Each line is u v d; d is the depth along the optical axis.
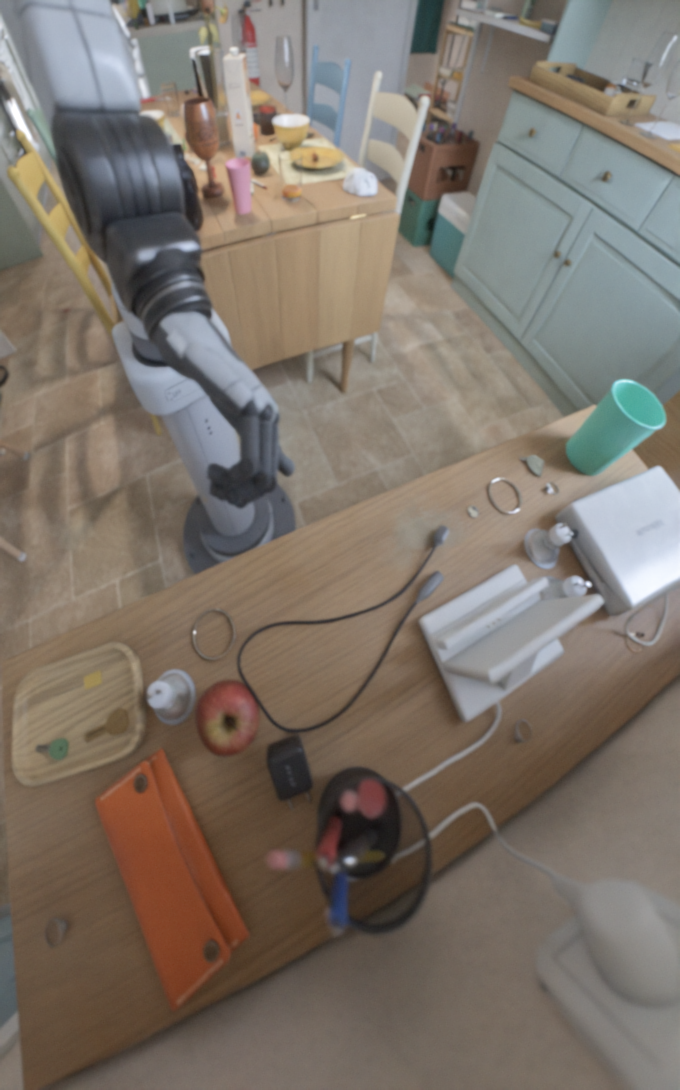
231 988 0.227
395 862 0.240
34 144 2.486
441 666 0.317
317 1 1.694
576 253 1.232
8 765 0.285
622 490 0.368
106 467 1.429
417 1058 0.140
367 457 1.443
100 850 0.262
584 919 0.131
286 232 0.850
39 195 2.575
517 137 1.272
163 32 1.655
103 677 0.315
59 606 1.182
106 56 0.164
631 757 0.263
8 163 1.993
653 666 0.323
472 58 1.623
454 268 1.995
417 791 0.285
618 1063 0.097
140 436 1.496
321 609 0.351
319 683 0.323
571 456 0.426
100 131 0.168
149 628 0.341
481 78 1.632
